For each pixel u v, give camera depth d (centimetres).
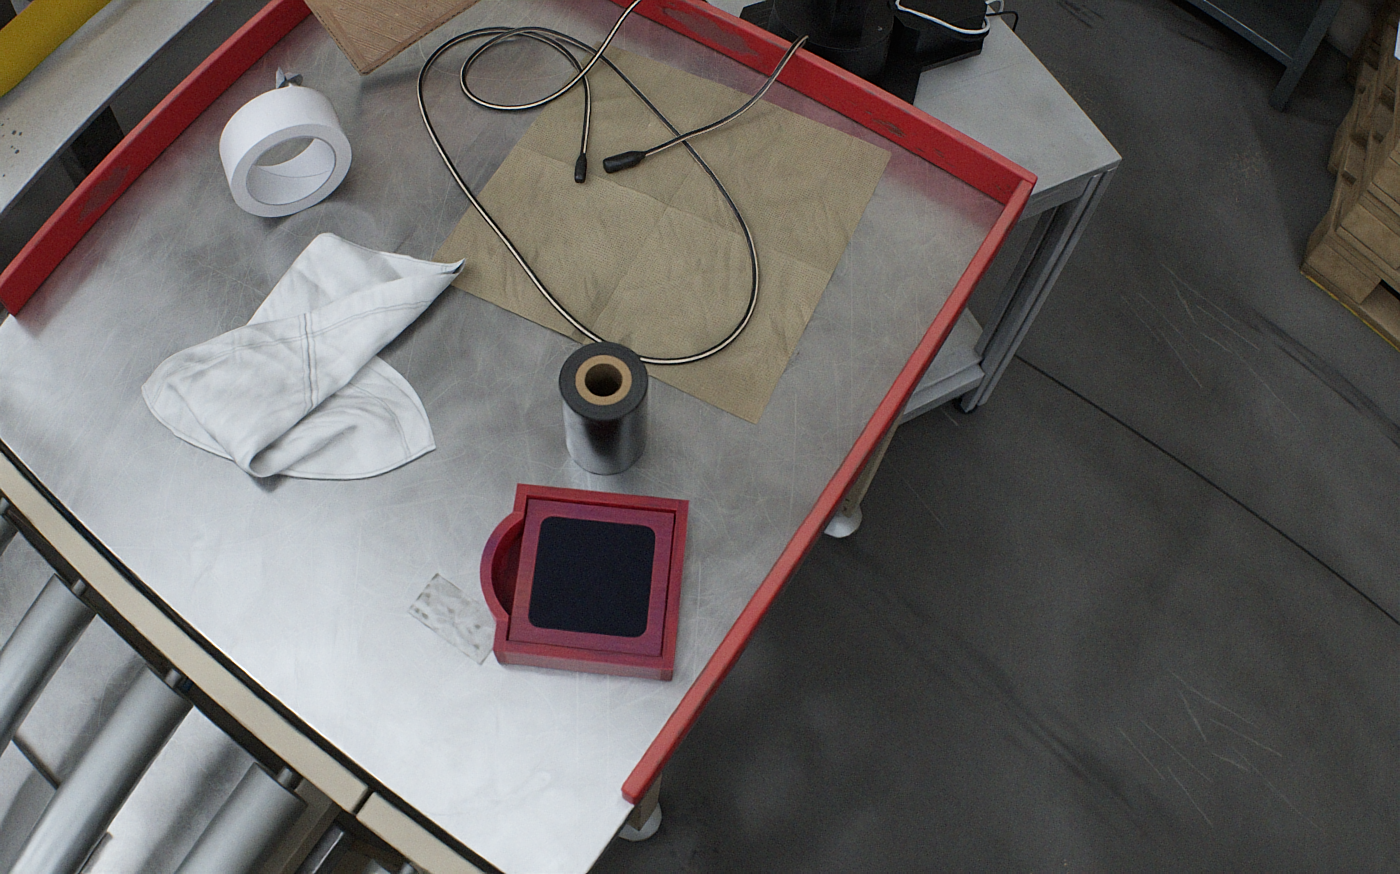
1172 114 194.5
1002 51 116.8
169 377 83.8
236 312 88.1
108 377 85.4
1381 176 149.3
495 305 88.7
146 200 92.9
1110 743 146.2
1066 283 176.6
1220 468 163.9
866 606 153.9
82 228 90.4
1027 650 151.7
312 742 74.4
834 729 146.8
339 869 94.9
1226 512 160.9
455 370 86.3
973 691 149.2
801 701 148.3
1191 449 165.1
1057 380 169.1
